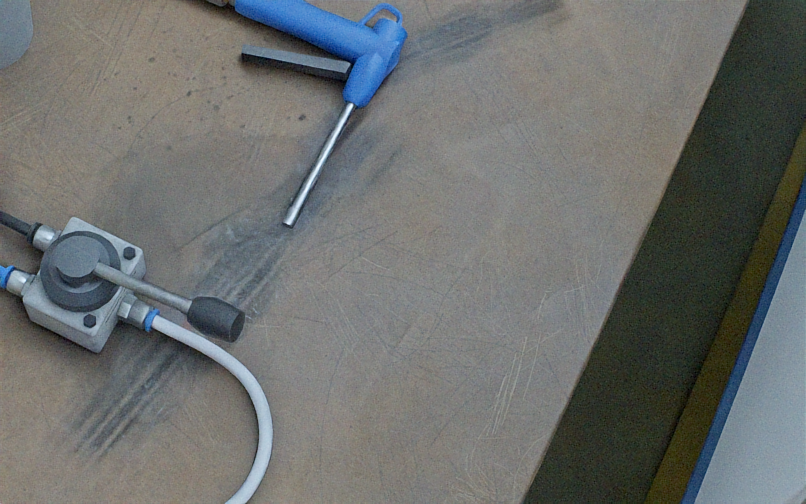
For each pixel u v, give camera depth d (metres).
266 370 1.010
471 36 1.107
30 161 1.054
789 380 0.923
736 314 2.015
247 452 0.990
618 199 1.068
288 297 1.029
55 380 1.000
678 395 1.972
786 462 0.815
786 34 2.172
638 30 1.117
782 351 1.002
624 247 1.055
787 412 0.881
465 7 1.115
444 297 1.035
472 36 1.107
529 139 1.080
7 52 1.063
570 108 1.091
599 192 1.069
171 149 1.063
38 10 1.096
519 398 1.013
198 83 1.082
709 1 1.129
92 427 0.990
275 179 1.059
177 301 0.949
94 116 1.069
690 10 1.125
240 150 1.065
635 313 2.009
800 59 2.159
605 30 1.115
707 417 1.963
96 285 0.972
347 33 1.073
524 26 1.113
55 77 1.078
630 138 1.085
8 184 1.047
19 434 0.986
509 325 1.031
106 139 1.063
